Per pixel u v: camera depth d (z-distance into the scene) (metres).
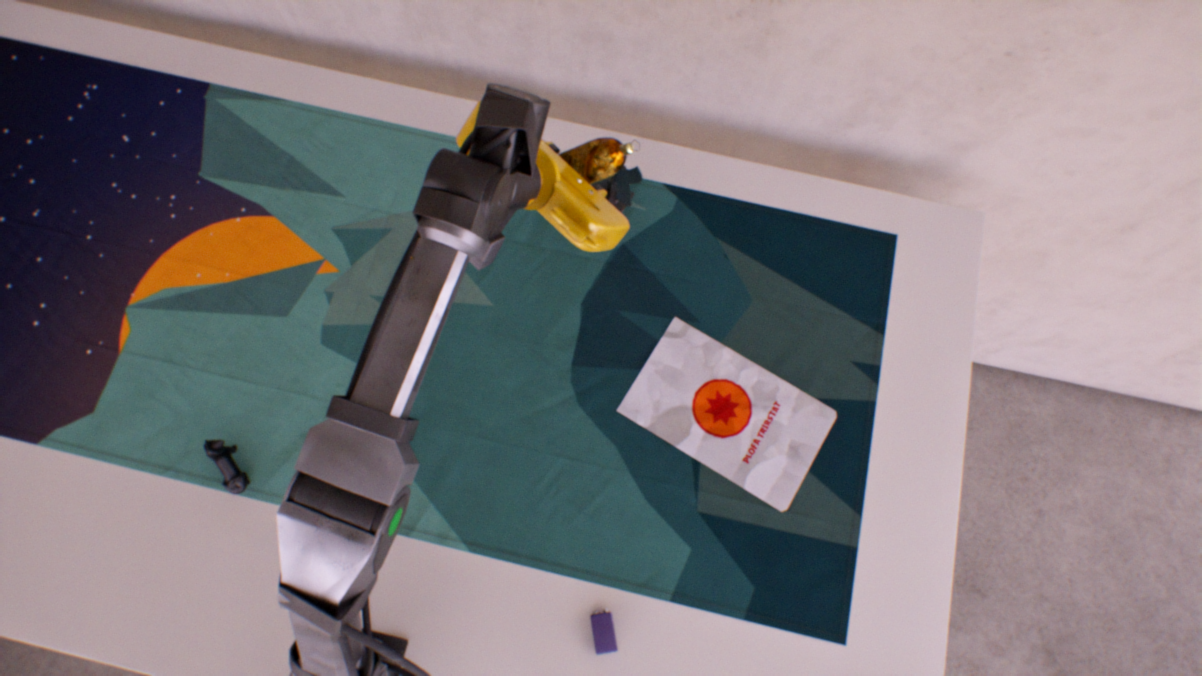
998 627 1.674
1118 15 0.810
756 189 1.080
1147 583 1.708
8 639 1.626
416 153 1.084
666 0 0.932
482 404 0.981
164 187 1.061
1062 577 1.708
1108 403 1.827
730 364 1.002
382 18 1.087
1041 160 1.066
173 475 0.947
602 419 0.978
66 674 1.608
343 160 1.079
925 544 0.942
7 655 1.617
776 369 1.003
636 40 1.013
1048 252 1.294
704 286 1.035
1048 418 1.814
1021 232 1.253
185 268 1.027
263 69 1.121
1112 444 1.799
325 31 1.146
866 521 0.949
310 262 1.033
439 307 0.593
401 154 1.083
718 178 1.084
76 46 1.125
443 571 0.921
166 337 0.998
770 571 0.928
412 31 1.100
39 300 1.009
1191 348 1.521
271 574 0.916
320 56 1.212
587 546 0.932
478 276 1.032
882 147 1.118
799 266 1.046
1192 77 0.867
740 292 1.033
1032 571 1.710
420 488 0.948
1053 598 1.694
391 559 0.924
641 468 0.961
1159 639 1.674
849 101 1.036
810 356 1.009
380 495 0.569
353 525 0.571
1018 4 0.824
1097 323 1.507
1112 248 1.239
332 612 0.587
